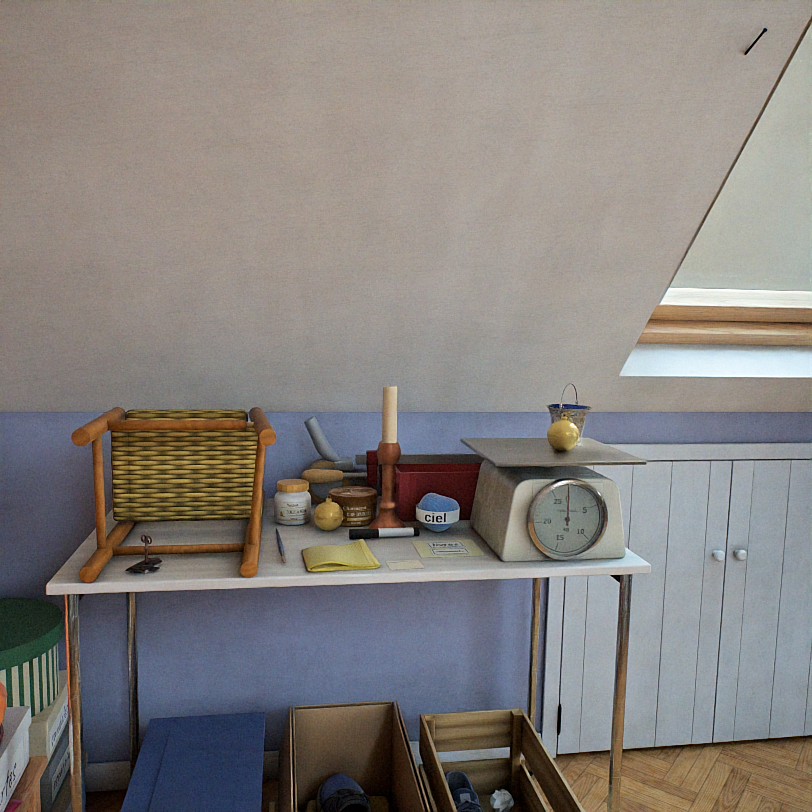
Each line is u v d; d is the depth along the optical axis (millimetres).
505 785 1830
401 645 1903
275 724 1877
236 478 1454
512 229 1419
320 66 1137
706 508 1979
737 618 2032
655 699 2023
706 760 2000
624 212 1413
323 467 1715
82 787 1267
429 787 1776
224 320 1534
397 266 1464
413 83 1172
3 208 1278
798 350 1937
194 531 1494
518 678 1964
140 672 1809
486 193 1349
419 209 1362
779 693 2081
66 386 1645
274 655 1855
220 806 1387
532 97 1210
